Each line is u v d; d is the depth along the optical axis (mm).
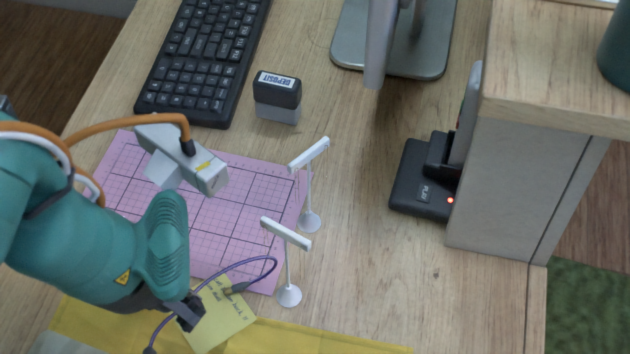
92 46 2150
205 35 1038
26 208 496
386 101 989
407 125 963
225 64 1008
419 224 868
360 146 941
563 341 1552
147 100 965
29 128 438
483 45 1056
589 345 1546
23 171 441
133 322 791
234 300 804
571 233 1745
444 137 892
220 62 1011
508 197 746
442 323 790
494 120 662
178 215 577
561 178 703
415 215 869
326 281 822
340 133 955
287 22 1088
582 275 1649
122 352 770
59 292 815
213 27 1057
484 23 1084
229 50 1019
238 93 979
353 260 838
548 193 726
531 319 792
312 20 1091
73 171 495
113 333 783
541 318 793
